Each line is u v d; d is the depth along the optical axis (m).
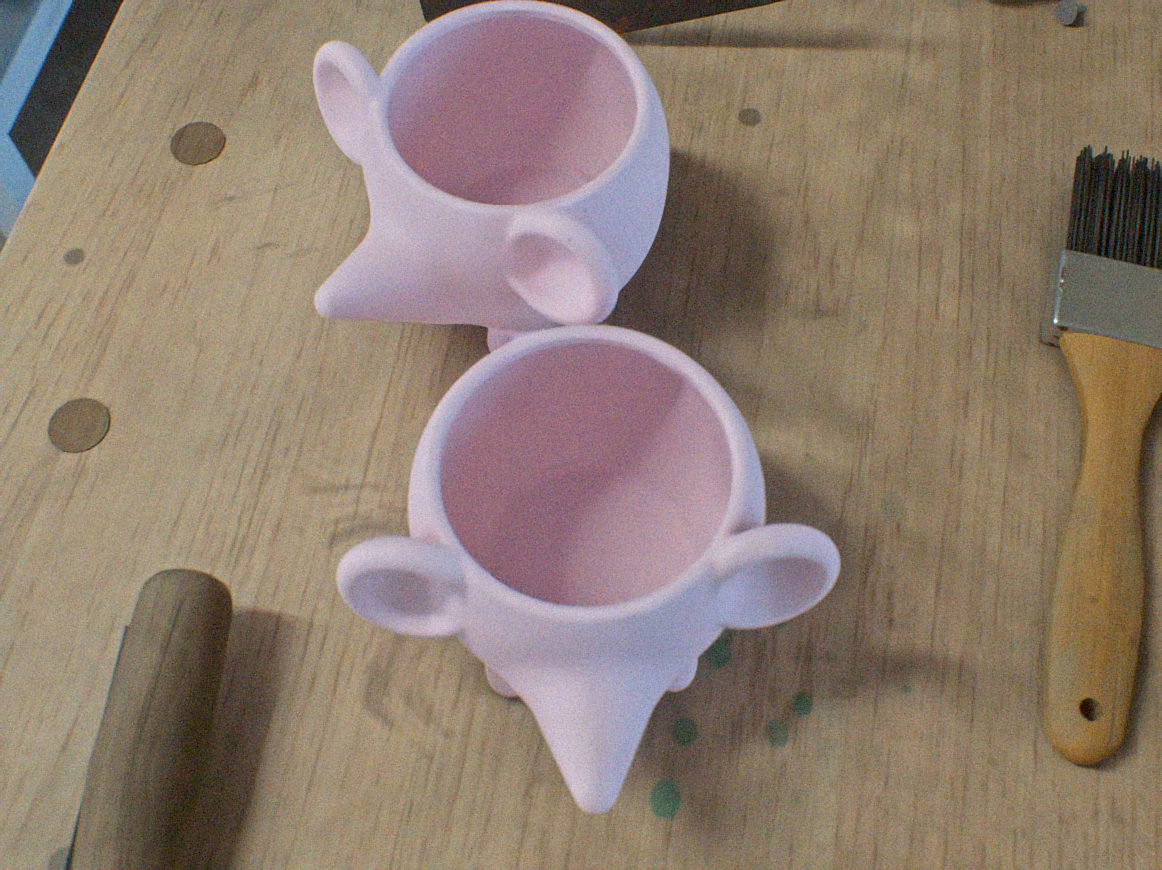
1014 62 0.493
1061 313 0.423
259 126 0.478
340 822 0.360
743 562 0.312
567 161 0.455
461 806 0.362
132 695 0.342
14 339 0.435
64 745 0.370
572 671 0.319
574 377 0.376
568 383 0.378
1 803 0.363
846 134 0.476
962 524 0.403
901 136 0.476
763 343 0.434
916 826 0.360
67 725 0.373
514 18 0.407
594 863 0.355
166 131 0.477
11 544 0.400
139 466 0.412
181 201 0.462
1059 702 0.365
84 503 0.406
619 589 0.384
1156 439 0.416
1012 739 0.371
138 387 0.426
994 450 0.415
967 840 0.358
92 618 0.388
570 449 0.399
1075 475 0.410
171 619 0.351
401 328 0.437
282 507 0.405
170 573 0.359
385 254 0.381
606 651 0.315
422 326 0.437
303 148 0.473
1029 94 0.485
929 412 0.421
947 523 0.403
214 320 0.438
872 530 0.402
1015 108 0.482
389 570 0.313
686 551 0.390
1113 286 0.427
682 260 0.450
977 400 0.423
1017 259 0.450
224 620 0.362
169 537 0.401
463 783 0.365
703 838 0.358
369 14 0.505
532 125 0.452
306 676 0.380
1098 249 0.438
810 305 0.441
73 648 0.384
